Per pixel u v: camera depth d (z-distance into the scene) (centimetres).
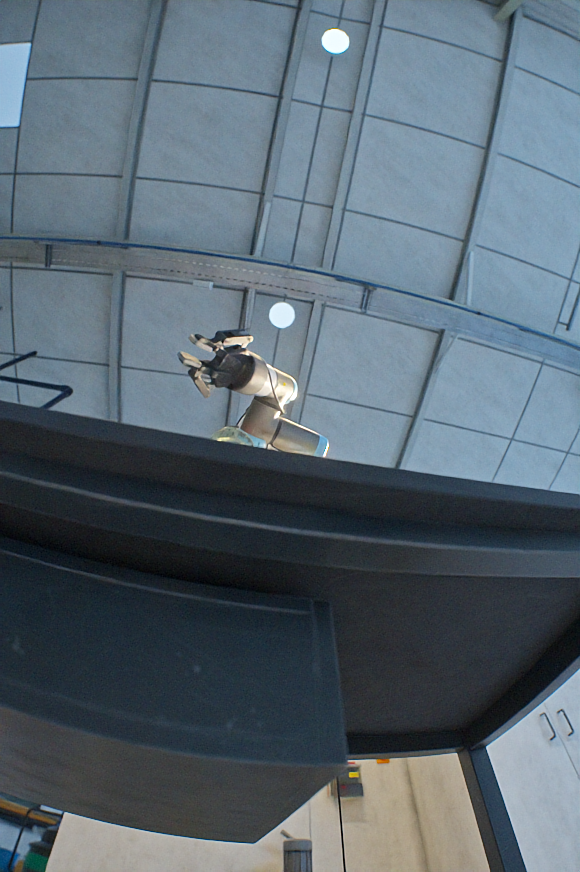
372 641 44.4
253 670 26.0
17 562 29.6
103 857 99.2
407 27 289.1
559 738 130.1
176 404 486.6
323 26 296.5
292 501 34.3
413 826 130.7
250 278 237.2
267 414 71.9
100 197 363.9
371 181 372.6
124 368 458.0
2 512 35.8
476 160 347.2
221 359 57.0
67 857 94.5
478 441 491.2
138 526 30.8
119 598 29.5
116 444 31.8
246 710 22.8
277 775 20.7
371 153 359.1
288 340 459.7
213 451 33.5
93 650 24.3
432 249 397.2
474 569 33.3
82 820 111.1
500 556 32.6
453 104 322.9
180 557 37.6
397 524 33.9
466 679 50.9
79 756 21.3
